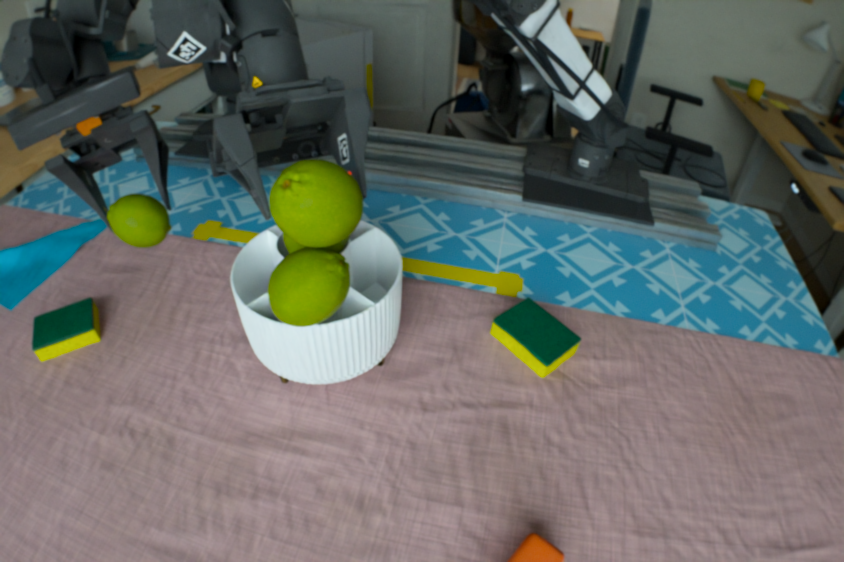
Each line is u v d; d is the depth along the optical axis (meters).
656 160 1.684
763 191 2.458
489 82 1.652
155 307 0.536
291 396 0.455
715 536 0.345
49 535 0.324
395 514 0.371
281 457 0.405
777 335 0.527
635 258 0.633
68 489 0.359
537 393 0.465
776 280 0.609
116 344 0.490
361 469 0.401
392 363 0.490
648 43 2.151
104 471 0.377
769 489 0.373
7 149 0.888
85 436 0.402
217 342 0.501
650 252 0.645
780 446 0.407
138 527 0.343
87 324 0.479
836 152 1.456
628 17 2.086
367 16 2.312
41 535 0.323
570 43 0.514
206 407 0.439
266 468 0.396
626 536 0.353
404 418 0.441
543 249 0.640
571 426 0.436
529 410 0.450
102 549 0.324
